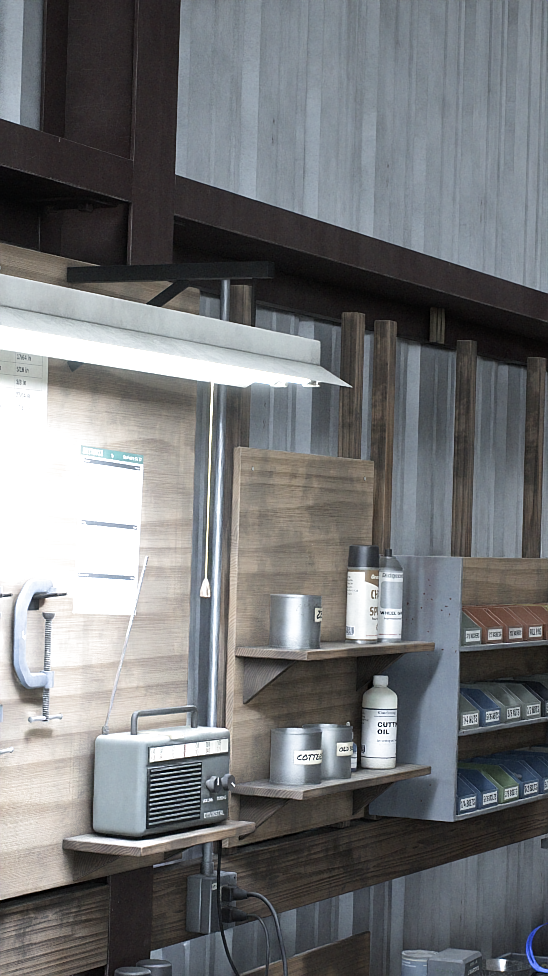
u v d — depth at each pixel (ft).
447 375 19.181
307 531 15.144
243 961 15.993
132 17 13.460
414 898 18.703
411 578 16.149
